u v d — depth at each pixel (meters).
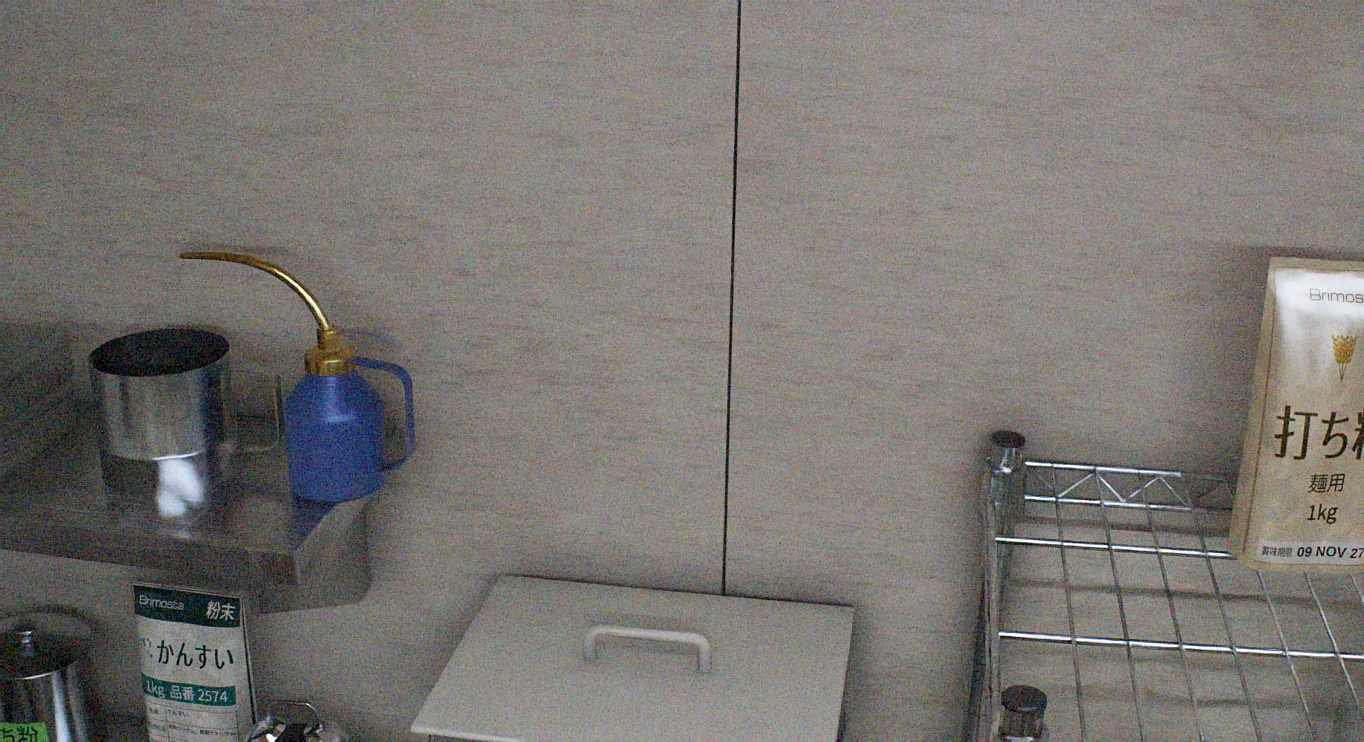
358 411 1.178
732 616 1.295
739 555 1.335
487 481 1.347
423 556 1.383
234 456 1.237
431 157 1.253
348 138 1.258
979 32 1.154
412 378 1.324
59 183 1.312
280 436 1.233
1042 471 1.267
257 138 1.270
